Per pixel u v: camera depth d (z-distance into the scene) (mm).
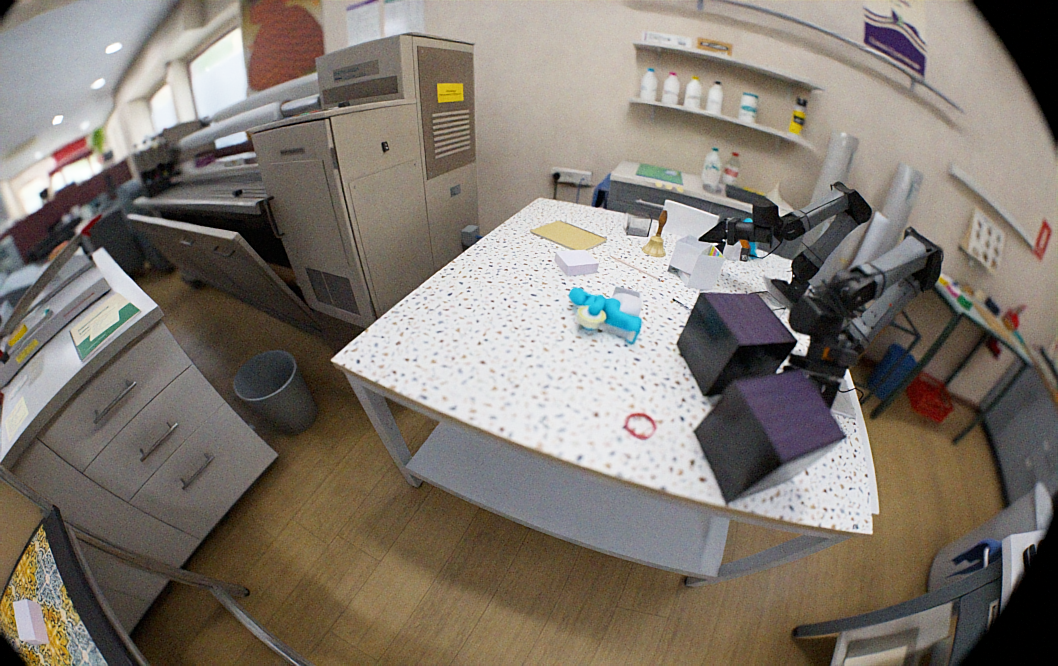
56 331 494
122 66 2007
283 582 796
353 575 862
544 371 632
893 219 867
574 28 1211
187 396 737
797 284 776
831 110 878
